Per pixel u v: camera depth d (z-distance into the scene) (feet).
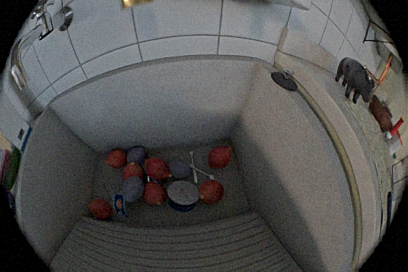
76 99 0.562
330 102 0.371
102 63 0.535
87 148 1.017
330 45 0.536
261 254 0.418
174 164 1.099
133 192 0.774
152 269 0.342
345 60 0.386
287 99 0.502
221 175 1.226
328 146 0.317
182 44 0.603
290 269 0.220
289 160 0.522
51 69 0.315
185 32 0.542
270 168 0.693
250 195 0.977
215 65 0.664
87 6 0.181
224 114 1.059
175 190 0.927
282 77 0.524
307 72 0.486
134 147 1.248
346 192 0.194
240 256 0.438
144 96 0.748
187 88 0.772
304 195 0.391
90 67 0.514
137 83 0.654
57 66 0.340
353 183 0.224
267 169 0.727
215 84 0.783
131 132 1.026
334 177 0.247
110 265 0.250
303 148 0.427
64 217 0.351
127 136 1.062
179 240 0.610
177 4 0.390
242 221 0.742
